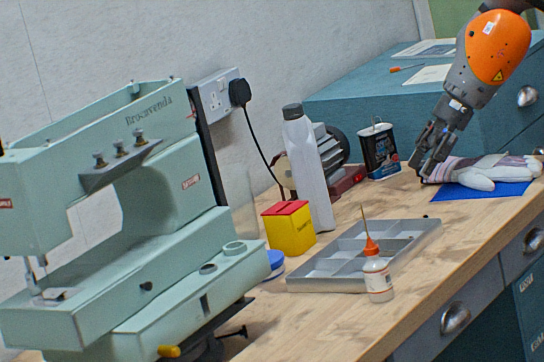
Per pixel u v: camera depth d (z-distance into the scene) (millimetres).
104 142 2285
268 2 3348
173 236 2401
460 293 2643
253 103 3289
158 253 2338
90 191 2259
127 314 2260
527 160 2986
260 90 3312
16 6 2695
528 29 2910
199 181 2467
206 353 2432
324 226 2920
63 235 2203
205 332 2433
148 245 2385
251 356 2408
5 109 2665
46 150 2179
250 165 3272
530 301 3389
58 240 2194
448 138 2908
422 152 3020
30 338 2240
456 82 2924
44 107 2748
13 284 2667
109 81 2899
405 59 3612
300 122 2866
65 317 2179
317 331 2445
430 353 2548
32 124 2721
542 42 3486
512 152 3334
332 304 2547
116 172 2305
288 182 3105
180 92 2441
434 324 2562
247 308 2625
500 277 2775
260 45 3318
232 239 2495
